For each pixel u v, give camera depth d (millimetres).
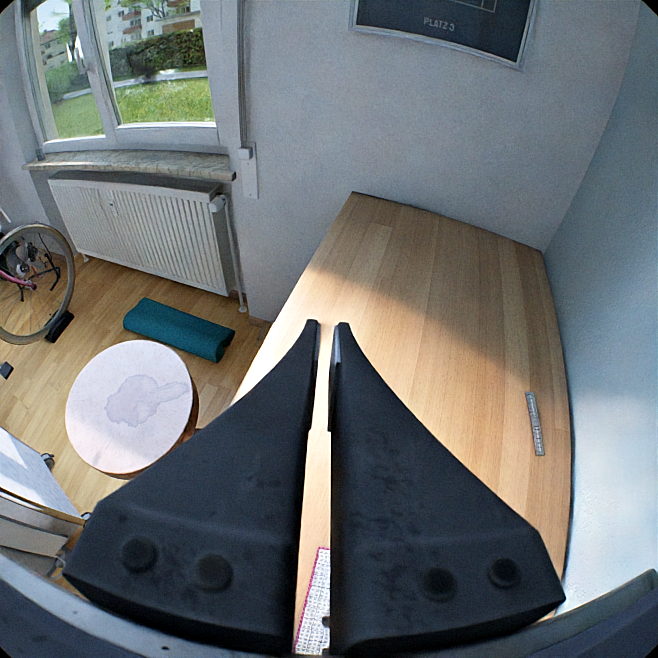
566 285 724
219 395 1457
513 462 491
